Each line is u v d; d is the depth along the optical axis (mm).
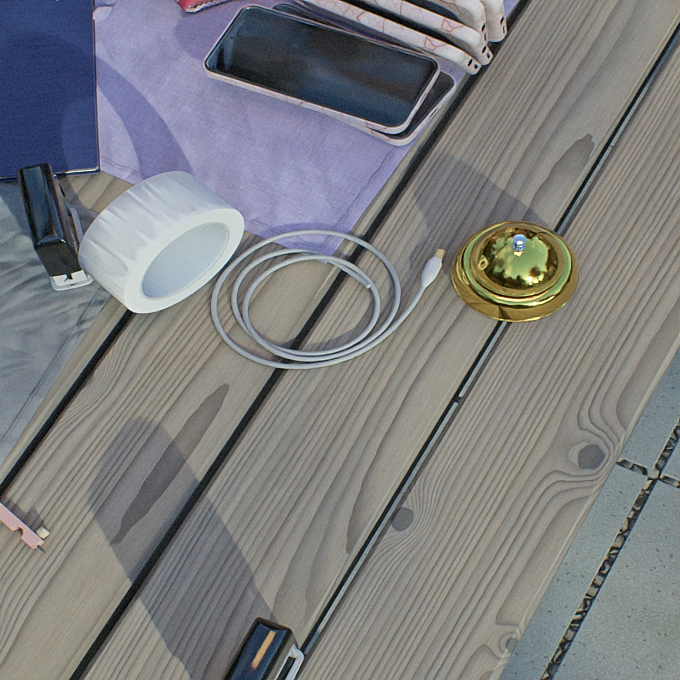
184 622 1008
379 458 1054
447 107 1189
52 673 997
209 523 1039
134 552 1032
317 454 1058
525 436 1056
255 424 1070
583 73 1193
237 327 1106
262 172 1165
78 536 1039
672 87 1183
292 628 1003
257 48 1190
